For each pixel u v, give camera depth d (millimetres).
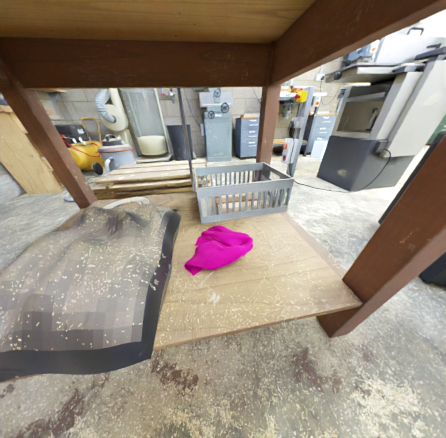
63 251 312
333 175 1484
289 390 375
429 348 434
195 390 380
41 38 499
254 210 638
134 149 2479
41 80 550
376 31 270
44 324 229
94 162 2003
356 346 443
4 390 391
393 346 440
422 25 2347
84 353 225
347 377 391
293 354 432
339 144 1382
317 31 390
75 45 518
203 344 459
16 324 226
